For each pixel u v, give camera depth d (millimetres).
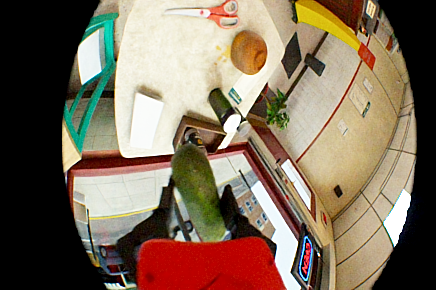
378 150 978
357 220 900
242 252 58
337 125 1786
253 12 235
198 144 351
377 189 713
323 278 408
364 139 1299
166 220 66
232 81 391
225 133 511
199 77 297
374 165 1054
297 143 2442
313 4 641
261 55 279
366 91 1158
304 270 422
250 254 58
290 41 1366
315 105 2120
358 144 1420
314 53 1978
